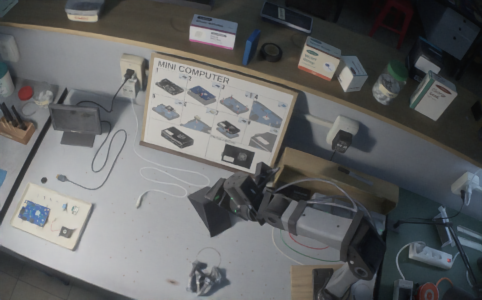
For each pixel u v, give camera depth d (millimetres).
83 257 1119
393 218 1131
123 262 1110
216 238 1133
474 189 957
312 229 748
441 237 1072
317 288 1030
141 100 1330
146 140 1253
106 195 1204
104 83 1309
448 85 668
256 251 1110
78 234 1128
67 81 1370
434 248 1068
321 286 1032
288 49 870
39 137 1321
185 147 1221
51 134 1311
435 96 712
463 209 1100
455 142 747
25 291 1853
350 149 1133
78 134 1293
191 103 1120
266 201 876
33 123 1336
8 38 1190
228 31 828
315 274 1050
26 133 1268
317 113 1054
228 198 990
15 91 1409
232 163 1199
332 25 919
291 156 1101
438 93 699
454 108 797
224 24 839
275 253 1104
